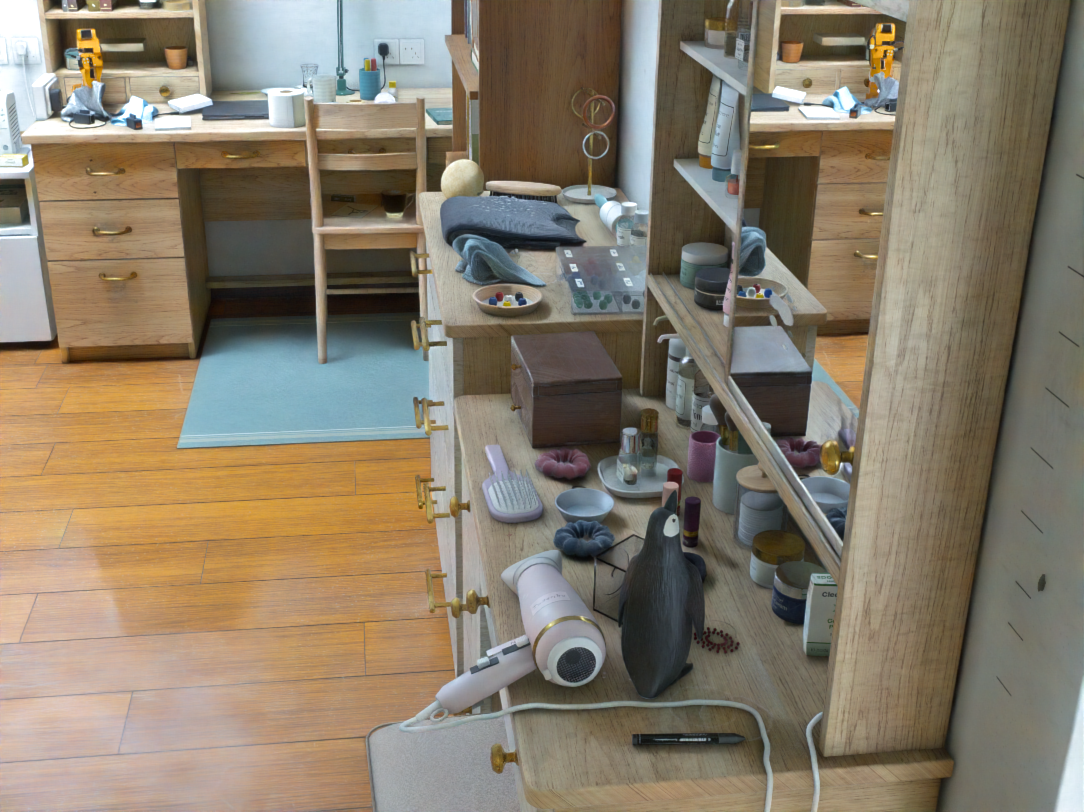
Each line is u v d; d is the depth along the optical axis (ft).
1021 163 3.813
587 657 4.832
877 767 4.572
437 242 8.754
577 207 9.557
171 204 13.547
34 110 14.102
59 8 14.187
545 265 8.343
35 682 9.033
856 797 4.665
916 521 4.262
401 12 15.020
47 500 11.378
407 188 15.679
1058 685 3.901
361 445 12.426
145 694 8.927
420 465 12.065
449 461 8.214
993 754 4.334
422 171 13.498
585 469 6.469
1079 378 3.716
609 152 10.116
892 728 4.594
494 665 4.909
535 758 4.583
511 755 5.024
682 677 5.019
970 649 4.470
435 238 8.834
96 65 13.440
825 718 4.570
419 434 12.624
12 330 14.315
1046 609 3.952
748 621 5.370
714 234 7.073
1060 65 3.747
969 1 3.604
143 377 13.828
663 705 4.838
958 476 4.213
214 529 10.960
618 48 9.808
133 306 13.926
